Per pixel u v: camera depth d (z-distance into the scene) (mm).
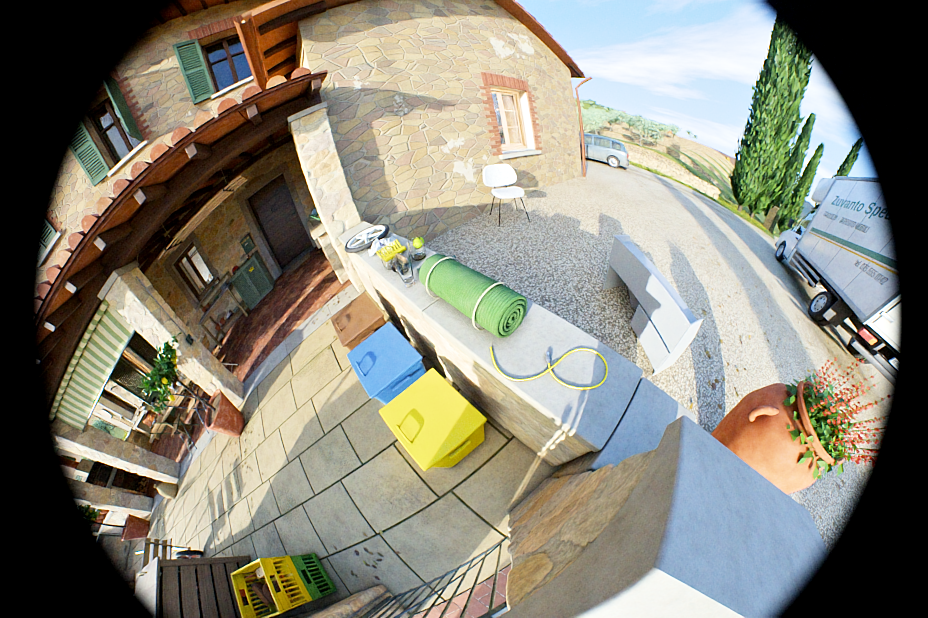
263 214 2993
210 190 1340
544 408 580
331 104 1057
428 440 848
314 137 1122
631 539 62
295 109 798
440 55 1219
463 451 1014
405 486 1035
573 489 384
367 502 938
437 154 2279
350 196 1778
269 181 2547
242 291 2781
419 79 1392
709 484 53
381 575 515
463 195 2903
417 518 872
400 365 1138
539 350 713
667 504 62
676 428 134
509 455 1112
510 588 111
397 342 1248
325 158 1350
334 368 1747
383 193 2150
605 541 87
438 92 1660
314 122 1012
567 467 797
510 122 3054
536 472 1002
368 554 632
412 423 912
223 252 2278
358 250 1416
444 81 1569
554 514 316
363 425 1357
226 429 1000
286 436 1269
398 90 1380
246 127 552
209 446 966
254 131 642
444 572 570
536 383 638
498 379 709
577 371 633
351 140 1506
